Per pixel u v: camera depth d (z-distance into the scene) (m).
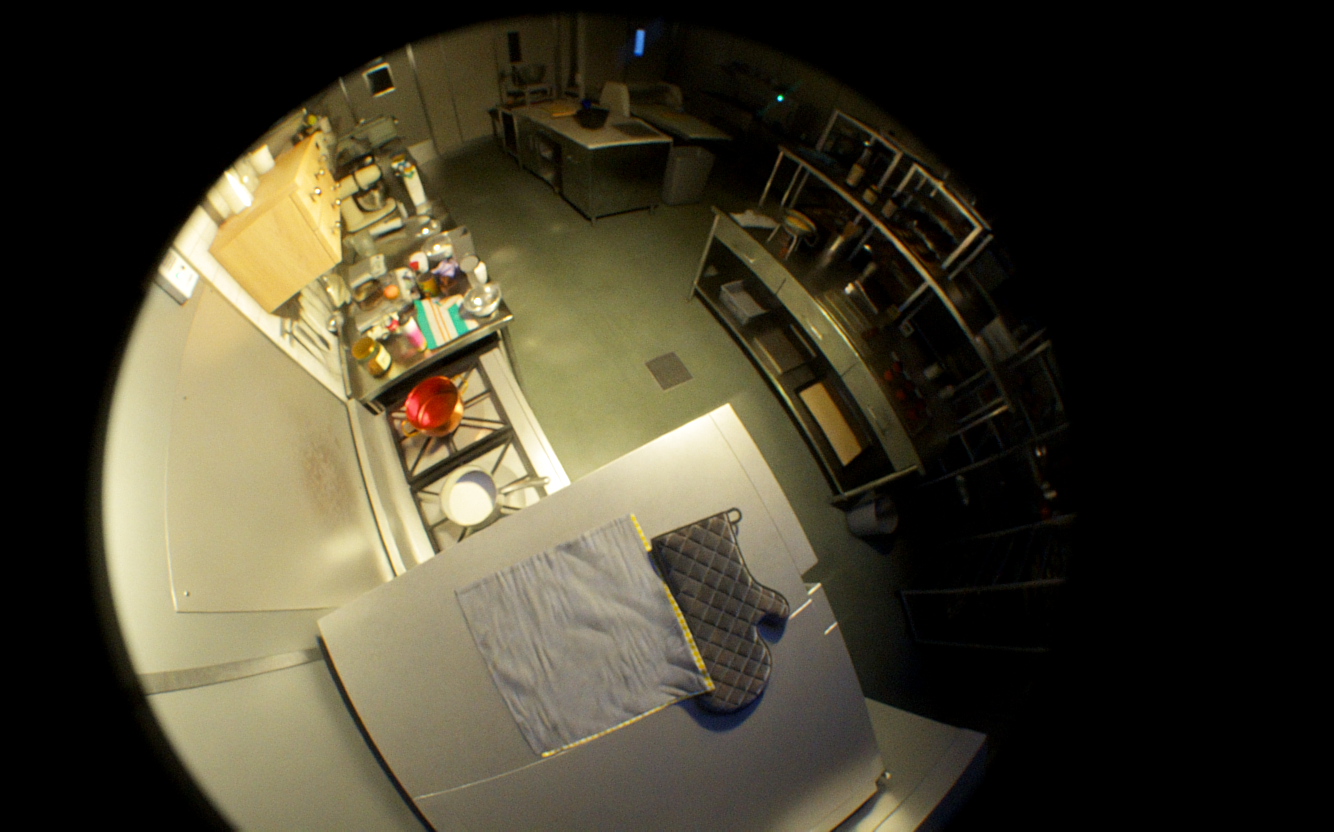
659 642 0.459
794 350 1.916
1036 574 0.764
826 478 1.957
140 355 0.179
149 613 0.154
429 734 0.420
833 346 1.328
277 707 0.296
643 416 2.012
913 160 0.647
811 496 1.927
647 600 0.473
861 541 1.867
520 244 2.362
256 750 0.216
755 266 1.483
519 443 1.128
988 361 0.735
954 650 1.659
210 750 0.151
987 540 1.571
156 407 0.224
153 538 0.194
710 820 0.389
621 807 0.398
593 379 2.060
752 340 1.940
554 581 0.478
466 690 0.440
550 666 0.451
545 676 0.447
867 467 1.771
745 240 1.419
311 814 0.223
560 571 0.481
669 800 0.401
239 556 0.357
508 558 0.485
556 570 0.481
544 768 0.414
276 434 0.567
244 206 0.341
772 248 1.338
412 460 1.145
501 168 2.748
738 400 2.056
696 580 0.456
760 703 0.439
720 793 0.402
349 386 1.044
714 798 0.400
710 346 2.144
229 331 0.429
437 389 1.129
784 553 0.492
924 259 0.826
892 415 1.160
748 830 0.379
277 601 0.408
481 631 0.459
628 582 0.479
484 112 2.537
